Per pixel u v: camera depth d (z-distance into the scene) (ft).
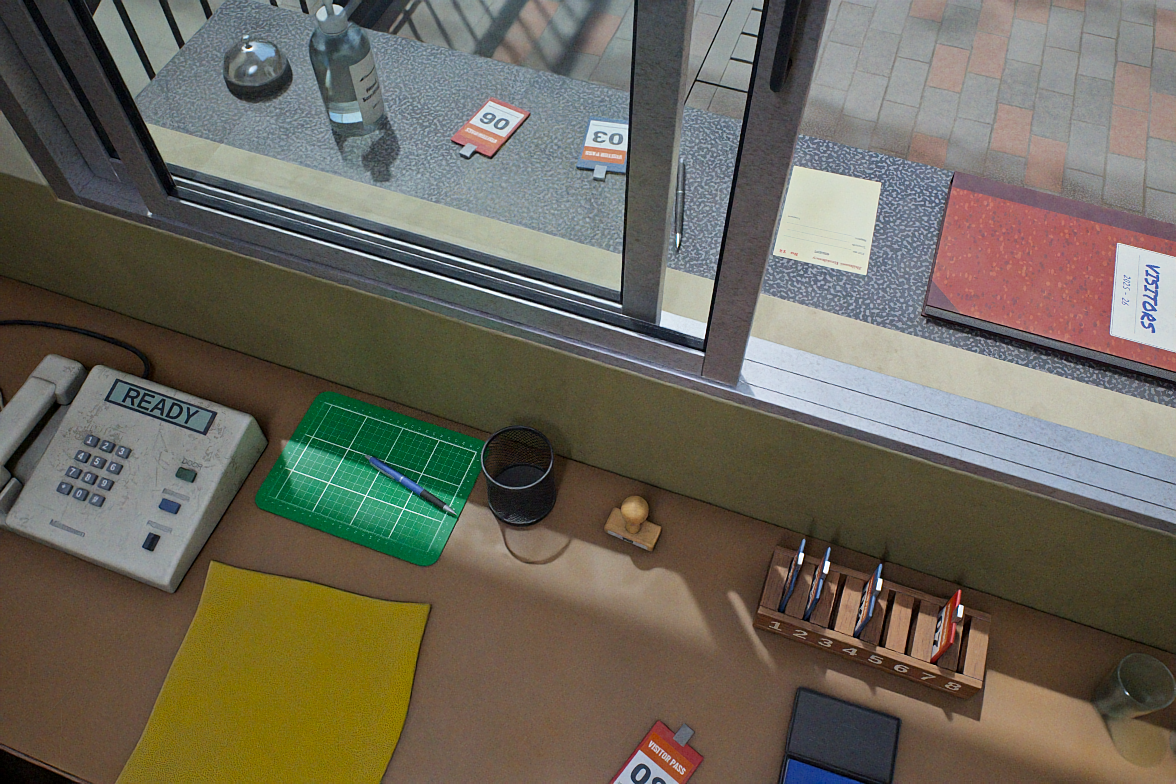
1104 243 3.488
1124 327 3.278
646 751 3.225
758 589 3.556
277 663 3.388
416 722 3.290
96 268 3.998
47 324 4.199
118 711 3.308
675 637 3.455
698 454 3.491
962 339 3.330
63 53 2.930
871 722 3.284
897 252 3.548
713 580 3.575
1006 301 3.340
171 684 3.342
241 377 4.071
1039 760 3.226
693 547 3.648
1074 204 3.594
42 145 3.377
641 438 3.543
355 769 3.193
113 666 3.394
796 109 2.151
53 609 3.508
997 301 3.339
